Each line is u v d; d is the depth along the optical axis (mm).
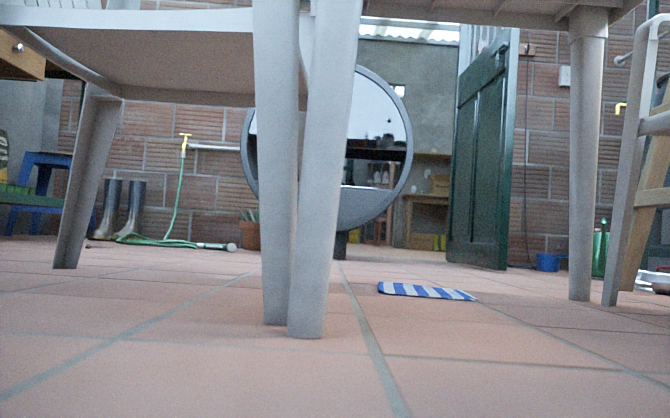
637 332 797
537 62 3217
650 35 1137
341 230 2433
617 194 1174
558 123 3201
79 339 499
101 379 378
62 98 3136
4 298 707
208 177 3138
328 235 584
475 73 2798
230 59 895
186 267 1433
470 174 2786
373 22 6432
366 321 727
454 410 363
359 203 2448
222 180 3139
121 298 782
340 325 677
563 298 1282
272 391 377
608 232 2856
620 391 446
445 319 798
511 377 467
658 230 2930
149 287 936
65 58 939
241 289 1000
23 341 476
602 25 1221
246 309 754
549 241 3172
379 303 933
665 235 2744
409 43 7218
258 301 852
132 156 3132
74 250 1176
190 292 907
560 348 619
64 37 841
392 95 2450
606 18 1222
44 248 1845
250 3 3185
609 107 3214
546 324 811
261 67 665
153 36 807
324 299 582
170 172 3139
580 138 1229
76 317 609
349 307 855
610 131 3206
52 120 3129
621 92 3221
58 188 3114
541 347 617
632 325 871
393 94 2450
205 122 3150
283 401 357
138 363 428
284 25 668
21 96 2897
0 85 2709
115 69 992
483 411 365
